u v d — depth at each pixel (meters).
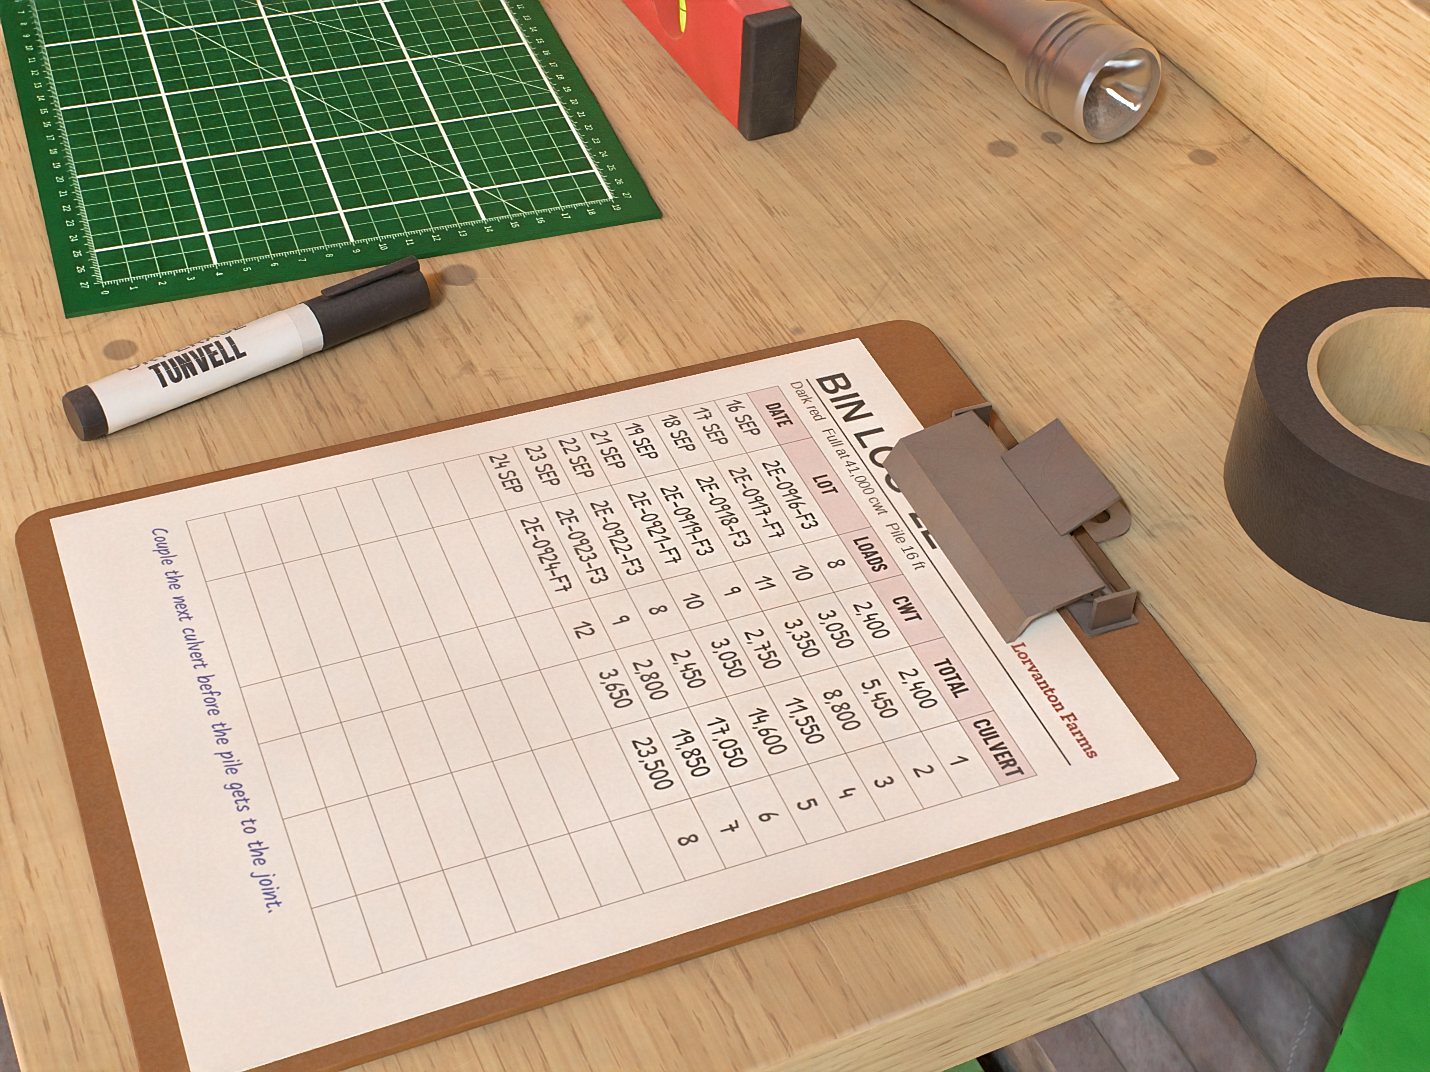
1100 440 0.709
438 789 0.582
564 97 0.852
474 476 0.678
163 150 0.813
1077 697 0.616
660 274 0.769
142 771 0.583
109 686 0.606
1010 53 0.849
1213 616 0.649
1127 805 0.587
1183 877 0.574
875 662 0.623
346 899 0.553
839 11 0.916
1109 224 0.803
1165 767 0.597
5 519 0.661
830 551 0.658
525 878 0.560
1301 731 0.615
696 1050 0.528
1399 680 0.632
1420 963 0.813
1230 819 0.590
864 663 0.623
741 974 0.546
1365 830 0.589
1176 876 0.574
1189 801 0.592
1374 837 0.591
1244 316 0.763
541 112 0.843
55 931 0.548
